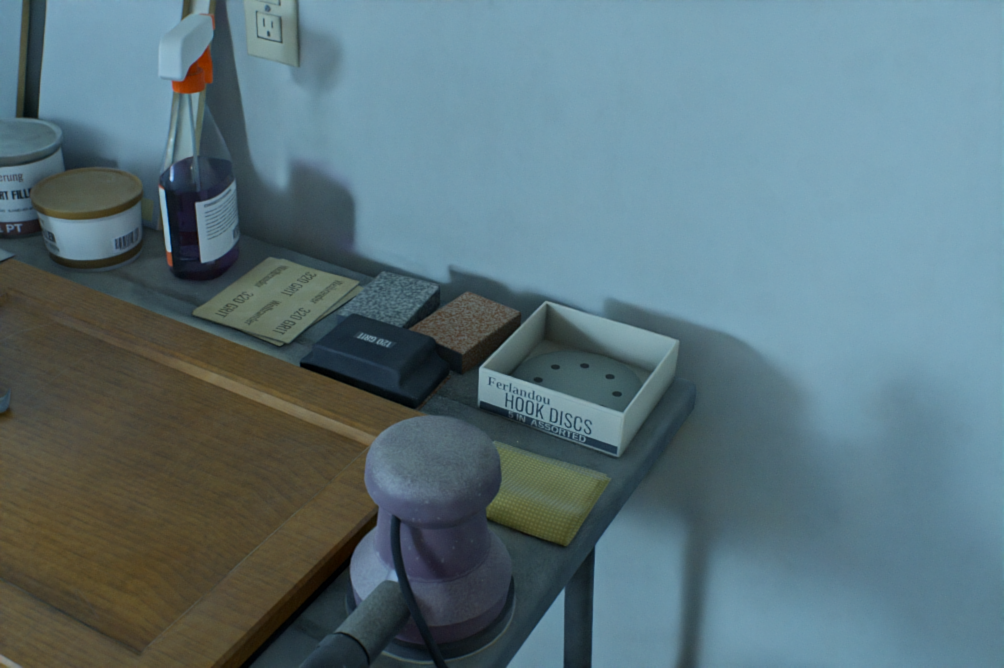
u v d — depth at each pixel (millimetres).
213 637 766
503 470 960
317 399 1005
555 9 1059
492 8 1090
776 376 1114
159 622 787
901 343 1035
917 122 943
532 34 1081
